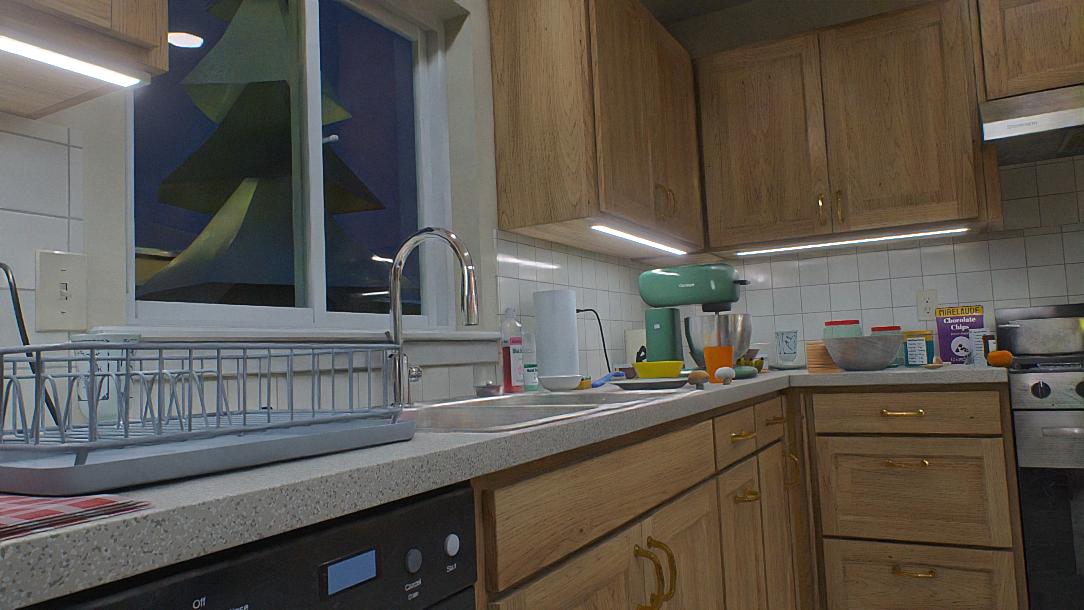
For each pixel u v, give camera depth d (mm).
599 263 2706
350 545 674
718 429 1689
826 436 2303
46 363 1042
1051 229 2552
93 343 572
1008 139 2350
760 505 1988
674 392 1616
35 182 1047
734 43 3127
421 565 758
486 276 2057
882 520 2211
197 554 518
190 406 641
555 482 1006
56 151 1075
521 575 913
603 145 2007
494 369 2042
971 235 2668
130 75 886
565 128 2028
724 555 1655
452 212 2092
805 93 2660
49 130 1069
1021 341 2352
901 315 2769
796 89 2680
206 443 919
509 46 2128
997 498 2070
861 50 2576
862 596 2228
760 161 2730
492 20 2160
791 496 2319
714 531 1605
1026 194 2592
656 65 2442
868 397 2241
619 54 2164
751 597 1829
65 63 837
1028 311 2518
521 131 2097
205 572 546
